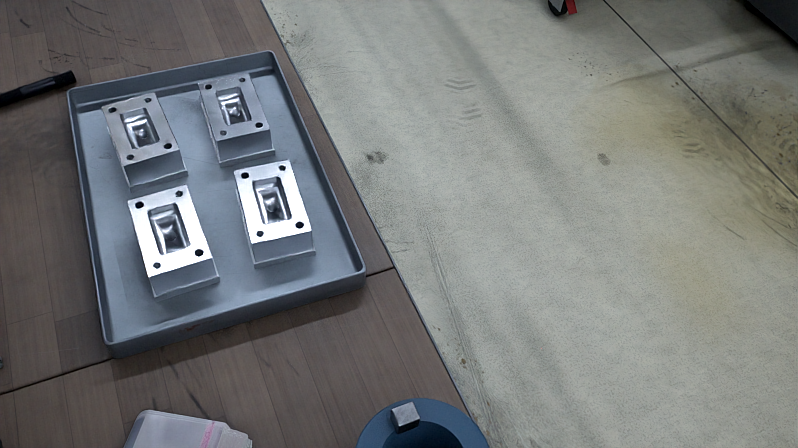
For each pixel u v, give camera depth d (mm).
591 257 1855
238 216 761
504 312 1737
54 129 832
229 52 934
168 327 646
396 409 448
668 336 1720
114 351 642
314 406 638
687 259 1868
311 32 2373
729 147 2138
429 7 2495
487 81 2267
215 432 600
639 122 2185
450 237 1871
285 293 674
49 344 662
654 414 1593
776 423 1595
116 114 790
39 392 632
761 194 2026
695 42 2451
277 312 696
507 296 1767
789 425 1594
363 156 2035
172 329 648
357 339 682
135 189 773
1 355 652
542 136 2125
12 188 774
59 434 610
